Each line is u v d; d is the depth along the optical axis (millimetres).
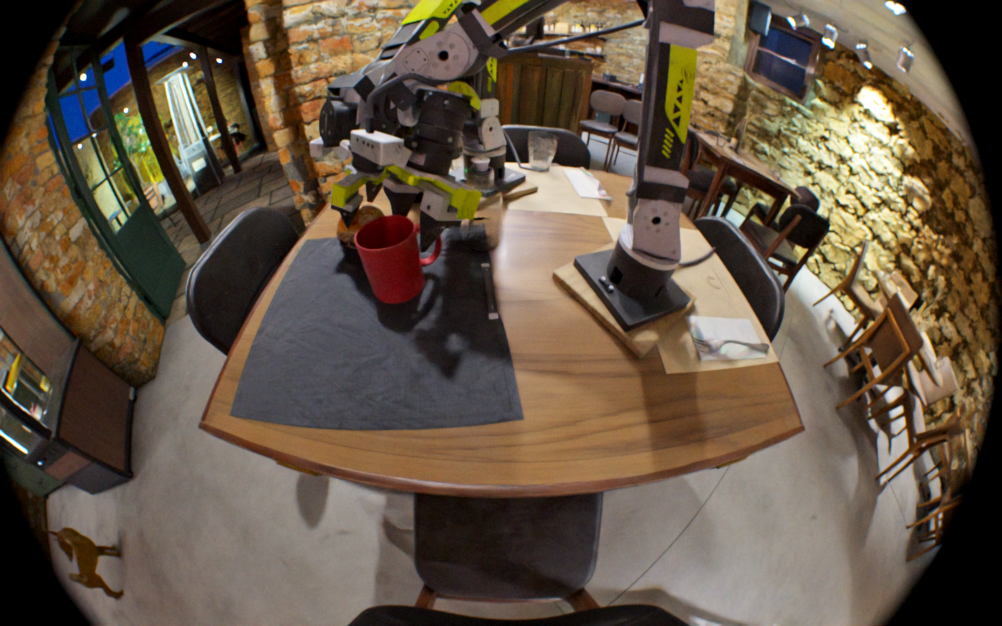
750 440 246
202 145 2478
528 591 369
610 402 299
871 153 720
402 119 284
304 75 691
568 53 3634
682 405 291
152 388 930
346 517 772
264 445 243
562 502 490
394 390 305
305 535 692
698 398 295
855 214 1163
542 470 252
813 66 834
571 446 268
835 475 619
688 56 149
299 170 1042
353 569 641
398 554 705
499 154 547
